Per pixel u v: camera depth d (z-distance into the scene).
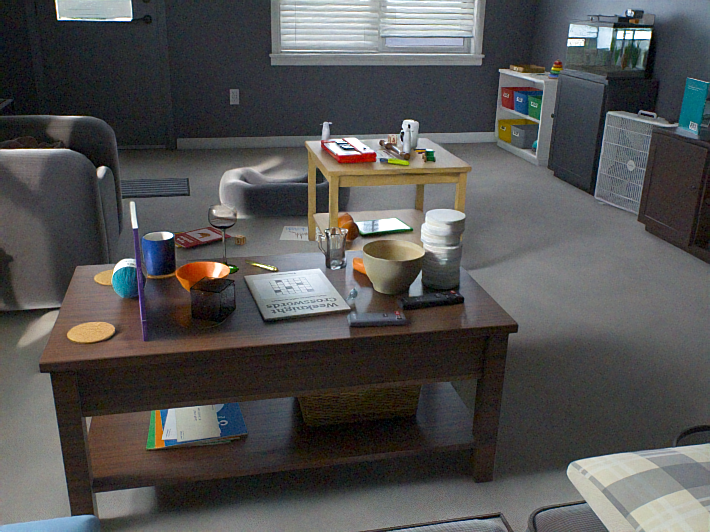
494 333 1.667
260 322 1.651
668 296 3.020
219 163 5.137
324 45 5.537
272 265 1.994
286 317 1.670
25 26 5.025
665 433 2.069
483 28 5.725
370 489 1.809
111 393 1.544
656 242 3.683
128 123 5.409
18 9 4.978
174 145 5.527
